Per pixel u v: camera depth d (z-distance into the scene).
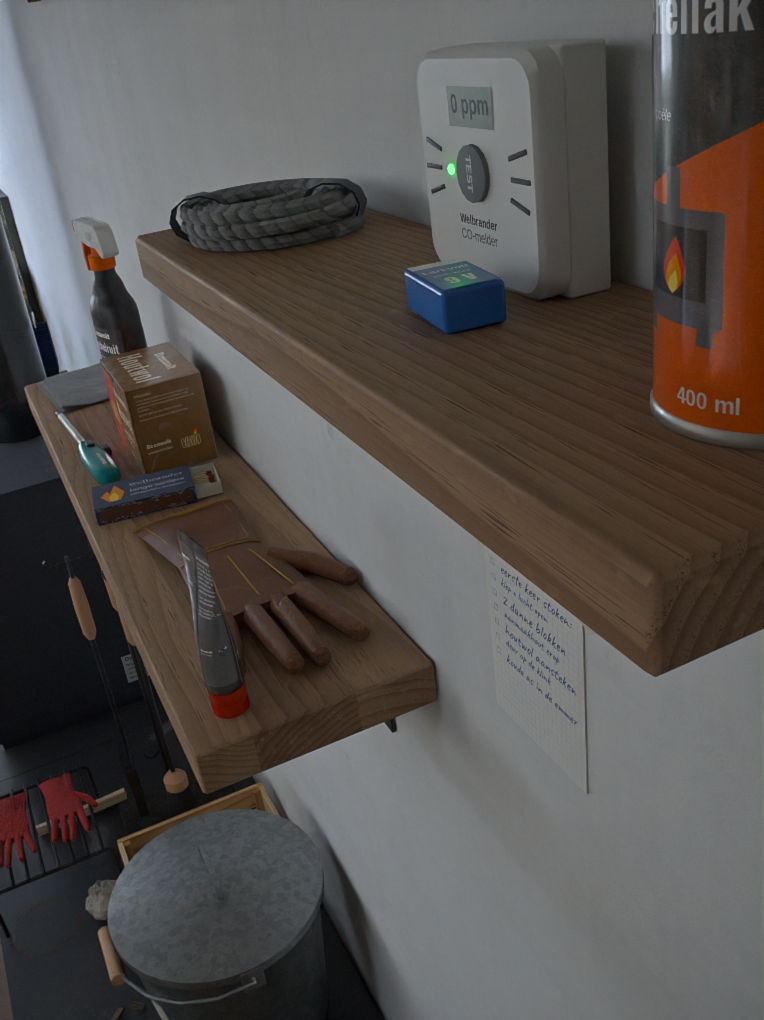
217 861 1.371
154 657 0.824
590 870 0.625
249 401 1.065
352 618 0.805
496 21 0.439
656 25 0.236
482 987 0.931
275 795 1.768
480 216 0.415
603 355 0.335
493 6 0.438
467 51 0.389
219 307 0.485
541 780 0.653
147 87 1.062
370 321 0.402
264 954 1.247
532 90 0.355
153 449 1.143
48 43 1.577
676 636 0.221
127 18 1.052
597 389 0.308
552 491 0.251
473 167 0.402
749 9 0.212
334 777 1.254
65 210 1.989
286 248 0.545
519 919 0.776
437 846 0.924
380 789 1.056
